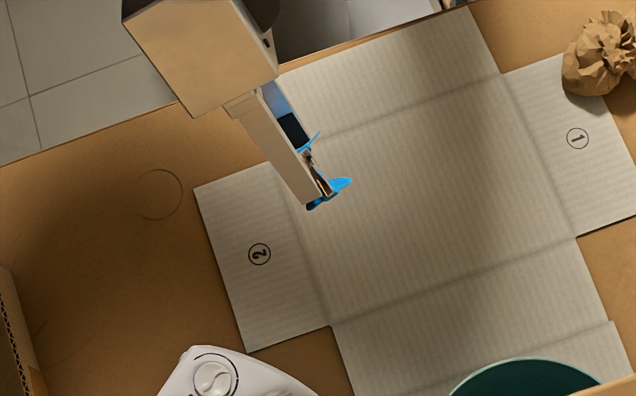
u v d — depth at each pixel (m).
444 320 0.881
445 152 0.914
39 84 2.098
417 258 0.902
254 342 0.936
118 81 2.038
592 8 0.895
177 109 1.018
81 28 2.096
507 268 0.872
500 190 0.888
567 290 0.849
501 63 0.916
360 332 0.905
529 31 0.913
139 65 2.030
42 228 1.038
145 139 1.022
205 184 0.987
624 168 0.853
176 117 1.017
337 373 0.907
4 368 0.677
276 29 1.722
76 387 0.988
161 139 1.017
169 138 1.014
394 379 0.885
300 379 0.917
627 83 0.870
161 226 0.996
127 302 0.990
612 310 0.834
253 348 0.935
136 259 0.997
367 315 0.906
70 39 2.098
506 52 0.916
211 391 0.837
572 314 0.843
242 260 0.957
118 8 2.077
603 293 0.840
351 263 0.922
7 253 1.045
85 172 1.037
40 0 2.146
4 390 0.685
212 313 0.959
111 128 1.038
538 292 0.857
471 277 0.881
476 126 0.909
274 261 0.947
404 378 0.882
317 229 0.939
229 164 0.986
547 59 0.898
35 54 2.118
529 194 0.878
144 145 1.021
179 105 1.018
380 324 0.900
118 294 0.995
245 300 0.948
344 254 0.926
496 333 0.863
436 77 0.932
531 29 0.912
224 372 0.840
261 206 0.963
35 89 2.099
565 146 0.876
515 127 0.896
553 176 0.874
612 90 0.873
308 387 0.913
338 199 0.939
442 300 0.886
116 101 2.029
